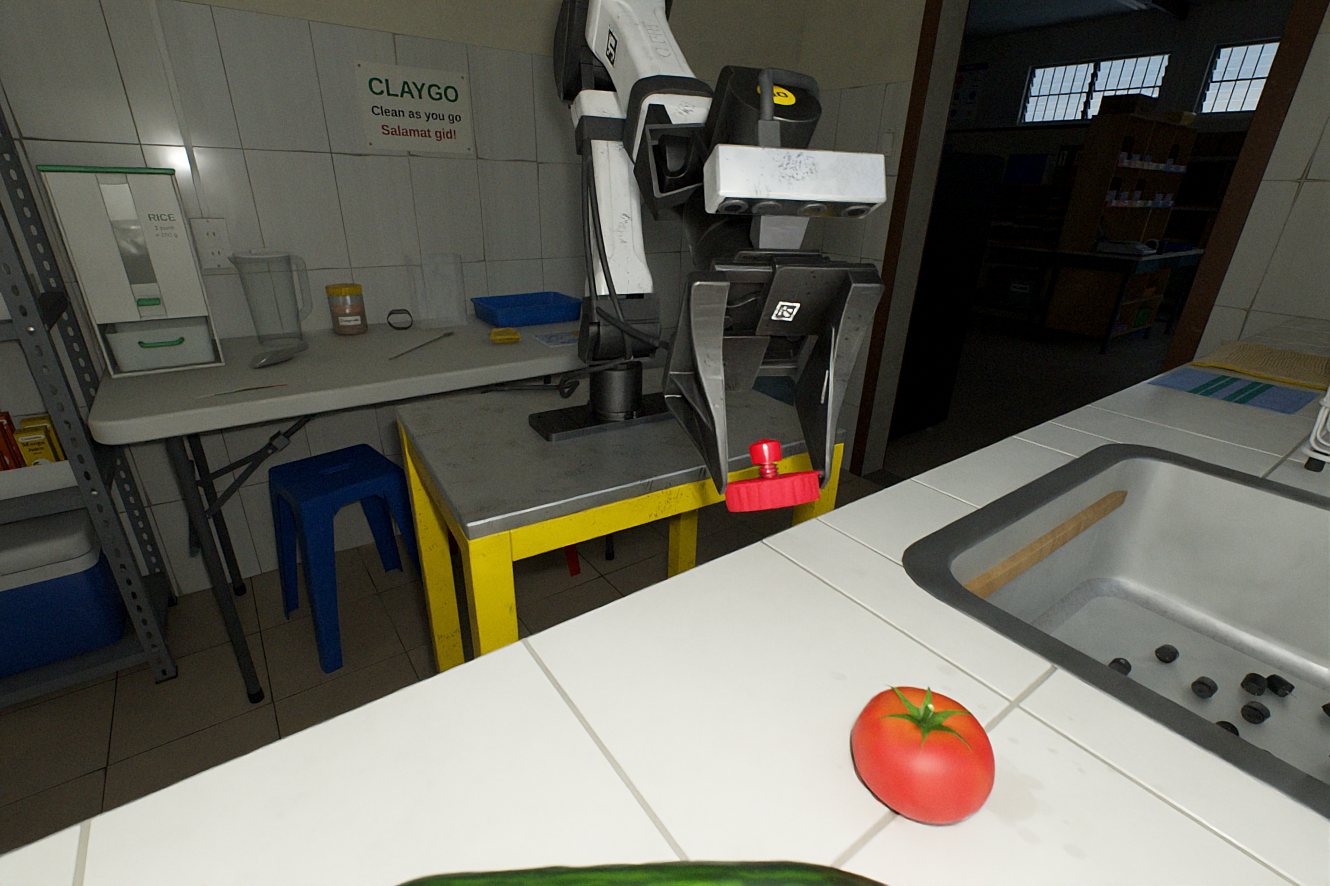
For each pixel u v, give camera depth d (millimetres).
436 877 209
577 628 381
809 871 215
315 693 1471
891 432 2915
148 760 1293
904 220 2235
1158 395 860
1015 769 297
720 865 215
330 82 1591
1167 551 666
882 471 2712
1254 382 932
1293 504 578
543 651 362
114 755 1302
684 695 334
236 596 1795
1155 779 294
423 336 1701
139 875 241
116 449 1521
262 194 1586
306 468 1553
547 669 350
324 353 1515
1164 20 6535
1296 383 926
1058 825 271
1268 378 951
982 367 4353
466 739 304
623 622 387
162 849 251
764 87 308
